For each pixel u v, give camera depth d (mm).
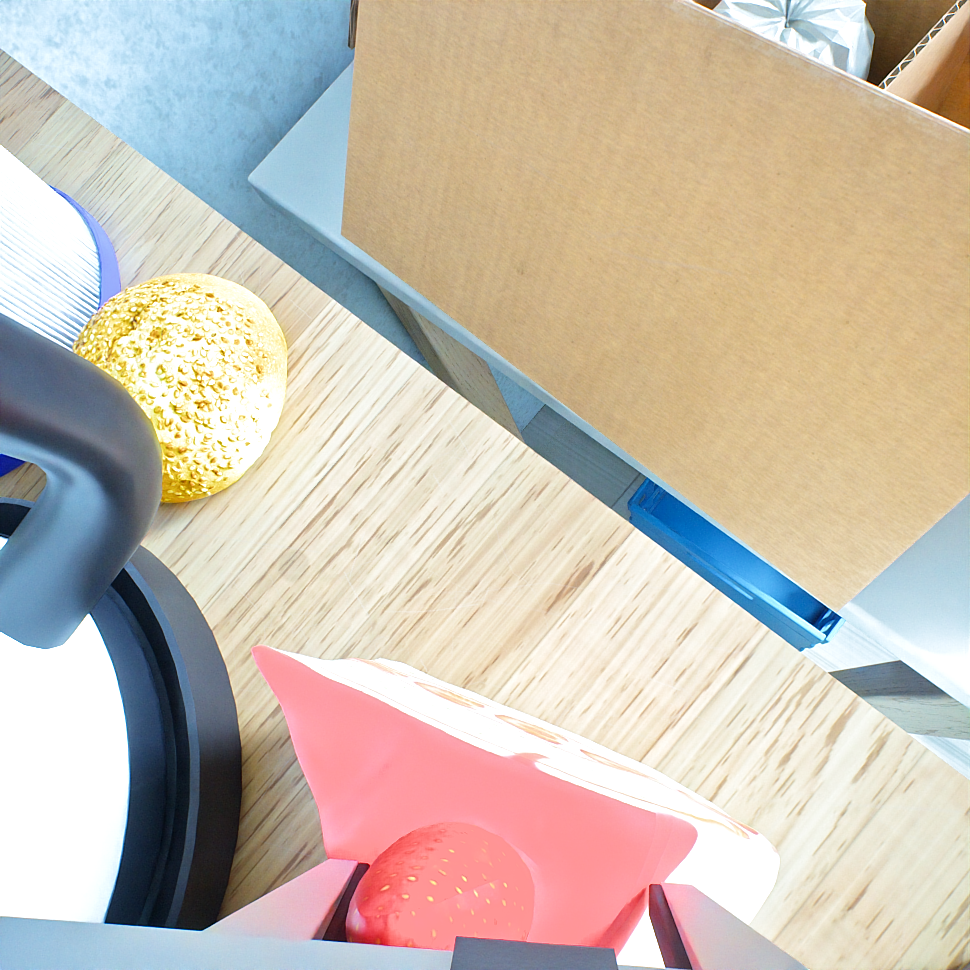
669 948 98
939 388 224
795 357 251
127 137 422
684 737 175
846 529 268
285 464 222
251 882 191
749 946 94
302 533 215
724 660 178
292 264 580
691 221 255
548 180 289
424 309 421
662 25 233
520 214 306
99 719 168
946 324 215
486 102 292
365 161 357
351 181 370
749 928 99
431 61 302
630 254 278
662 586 186
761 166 231
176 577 218
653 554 189
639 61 243
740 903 137
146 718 183
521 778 118
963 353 216
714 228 251
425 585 201
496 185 308
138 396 198
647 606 185
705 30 225
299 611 208
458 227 334
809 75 211
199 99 440
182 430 199
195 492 212
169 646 190
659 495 1067
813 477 268
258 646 138
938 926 154
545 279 313
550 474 201
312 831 191
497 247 324
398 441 215
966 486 232
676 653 181
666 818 117
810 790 166
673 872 120
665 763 175
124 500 146
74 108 289
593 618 188
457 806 120
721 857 128
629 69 247
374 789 126
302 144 469
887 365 232
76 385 124
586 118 266
